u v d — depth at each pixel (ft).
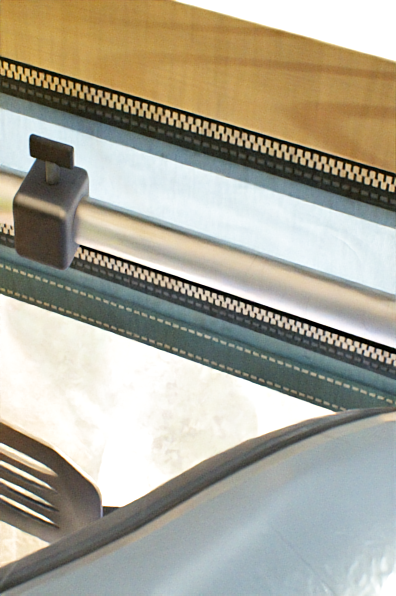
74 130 2.109
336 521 0.177
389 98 1.436
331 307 1.946
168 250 2.007
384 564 0.173
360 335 1.958
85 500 2.052
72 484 2.044
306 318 1.996
